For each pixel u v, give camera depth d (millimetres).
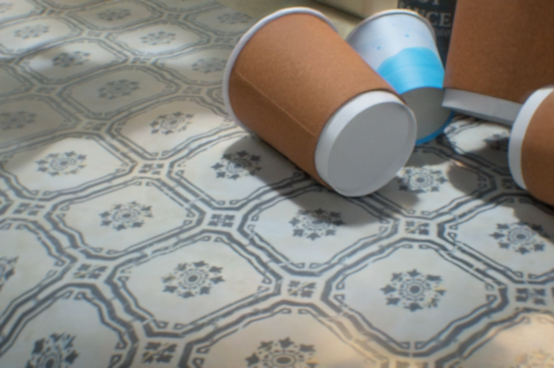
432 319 376
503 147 515
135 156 515
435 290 392
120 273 412
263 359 356
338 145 446
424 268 406
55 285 404
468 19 457
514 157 441
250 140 517
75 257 423
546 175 423
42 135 535
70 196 475
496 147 515
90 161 508
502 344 361
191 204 466
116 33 689
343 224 441
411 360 358
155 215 458
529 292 391
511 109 449
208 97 576
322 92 444
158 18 718
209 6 742
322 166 444
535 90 447
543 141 422
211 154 504
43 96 590
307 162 452
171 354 360
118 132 542
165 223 451
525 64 443
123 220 454
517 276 402
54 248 430
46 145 524
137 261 421
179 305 388
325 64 456
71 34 683
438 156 505
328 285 402
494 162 499
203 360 356
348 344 366
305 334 370
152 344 365
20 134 536
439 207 458
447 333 368
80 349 370
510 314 376
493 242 429
